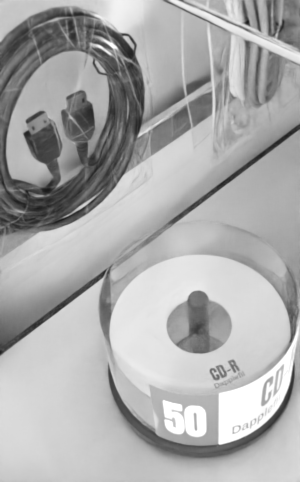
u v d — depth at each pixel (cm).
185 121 51.7
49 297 55.3
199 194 64.0
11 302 51.9
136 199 56.6
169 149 56.0
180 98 53.2
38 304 54.7
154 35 46.8
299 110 69.4
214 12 22.3
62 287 55.9
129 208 56.6
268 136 67.6
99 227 54.9
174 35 48.4
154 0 44.9
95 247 56.2
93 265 57.5
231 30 21.9
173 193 60.4
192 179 61.5
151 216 59.9
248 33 21.4
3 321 52.6
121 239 58.4
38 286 53.4
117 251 59.0
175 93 52.3
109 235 56.7
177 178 59.5
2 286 50.0
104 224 55.2
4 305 51.5
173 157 57.2
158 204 59.6
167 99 52.0
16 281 50.9
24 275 51.2
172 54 49.4
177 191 60.7
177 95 52.7
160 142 50.8
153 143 50.2
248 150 66.2
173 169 58.2
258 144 67.0
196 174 61.5
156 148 50.8
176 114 50.3
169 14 46.7
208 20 22.5
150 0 44.6
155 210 59.8
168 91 51.5
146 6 44.6
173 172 58.5
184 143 57.2
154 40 47.1
